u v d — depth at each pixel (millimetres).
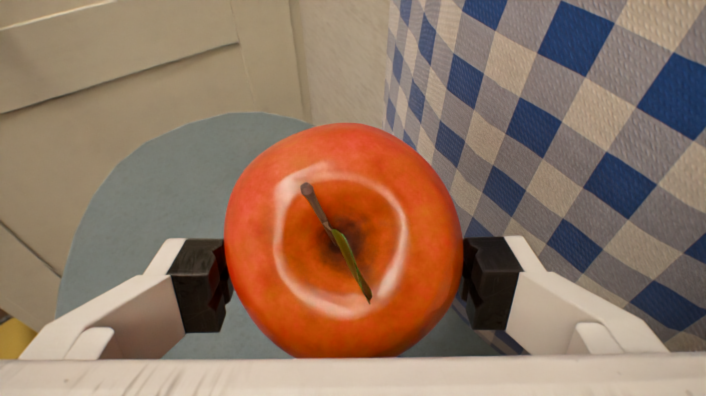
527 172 115
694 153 79
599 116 91
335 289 87
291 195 88
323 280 88
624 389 57
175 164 461
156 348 94
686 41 73
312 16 534
